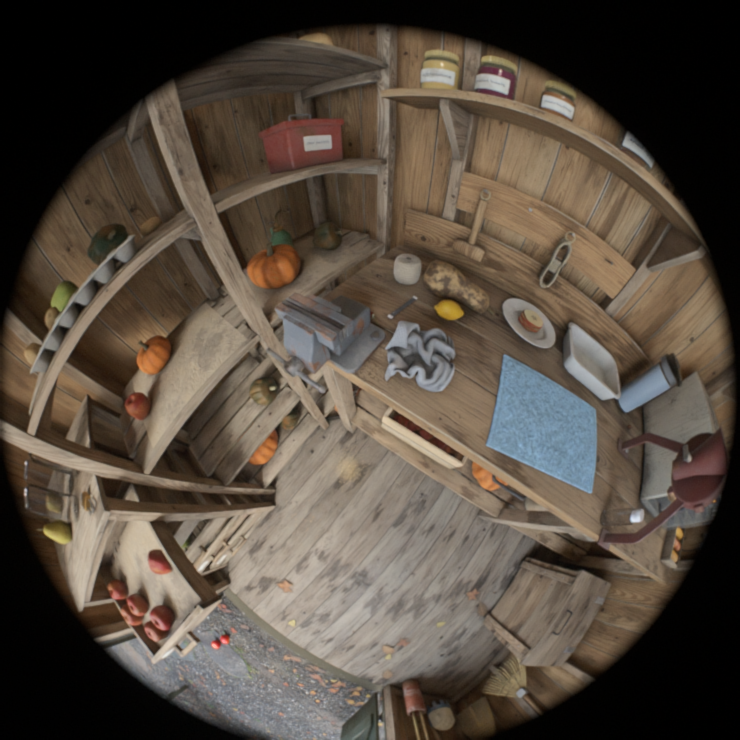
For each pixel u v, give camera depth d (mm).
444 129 267
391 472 1149
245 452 710
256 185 233
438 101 142
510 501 837
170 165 98
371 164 362
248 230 593
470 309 506
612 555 430
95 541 125
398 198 559
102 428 397
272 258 469
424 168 415
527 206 304
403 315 491
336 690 424
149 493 374
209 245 244
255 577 844
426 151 358
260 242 672
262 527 997
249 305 398
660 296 169
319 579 869
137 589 205
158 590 231
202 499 617
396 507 1060
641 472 260
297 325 318
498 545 907
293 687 407
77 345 235
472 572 848
